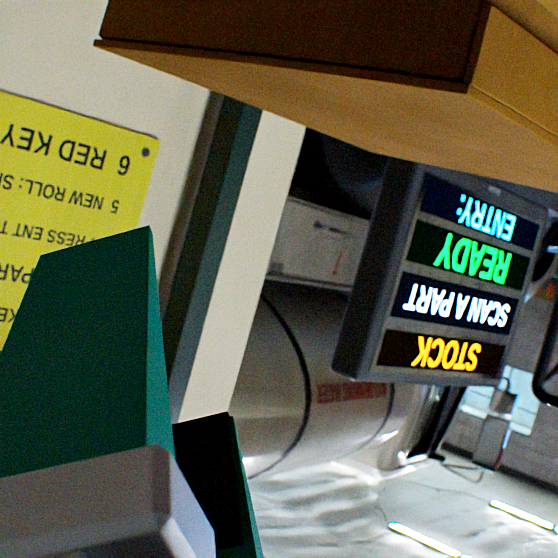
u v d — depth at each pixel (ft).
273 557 35.477
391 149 2.415
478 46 1.321
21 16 2.483
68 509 0.332
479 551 43.689
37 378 0.434
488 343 4.399
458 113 1.514
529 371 58.903
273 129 3.365
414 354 3.897
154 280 0.504
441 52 1.366
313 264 13.461
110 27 1.897
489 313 4.327
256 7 1.628
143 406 0.394
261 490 45.828
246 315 3.509
